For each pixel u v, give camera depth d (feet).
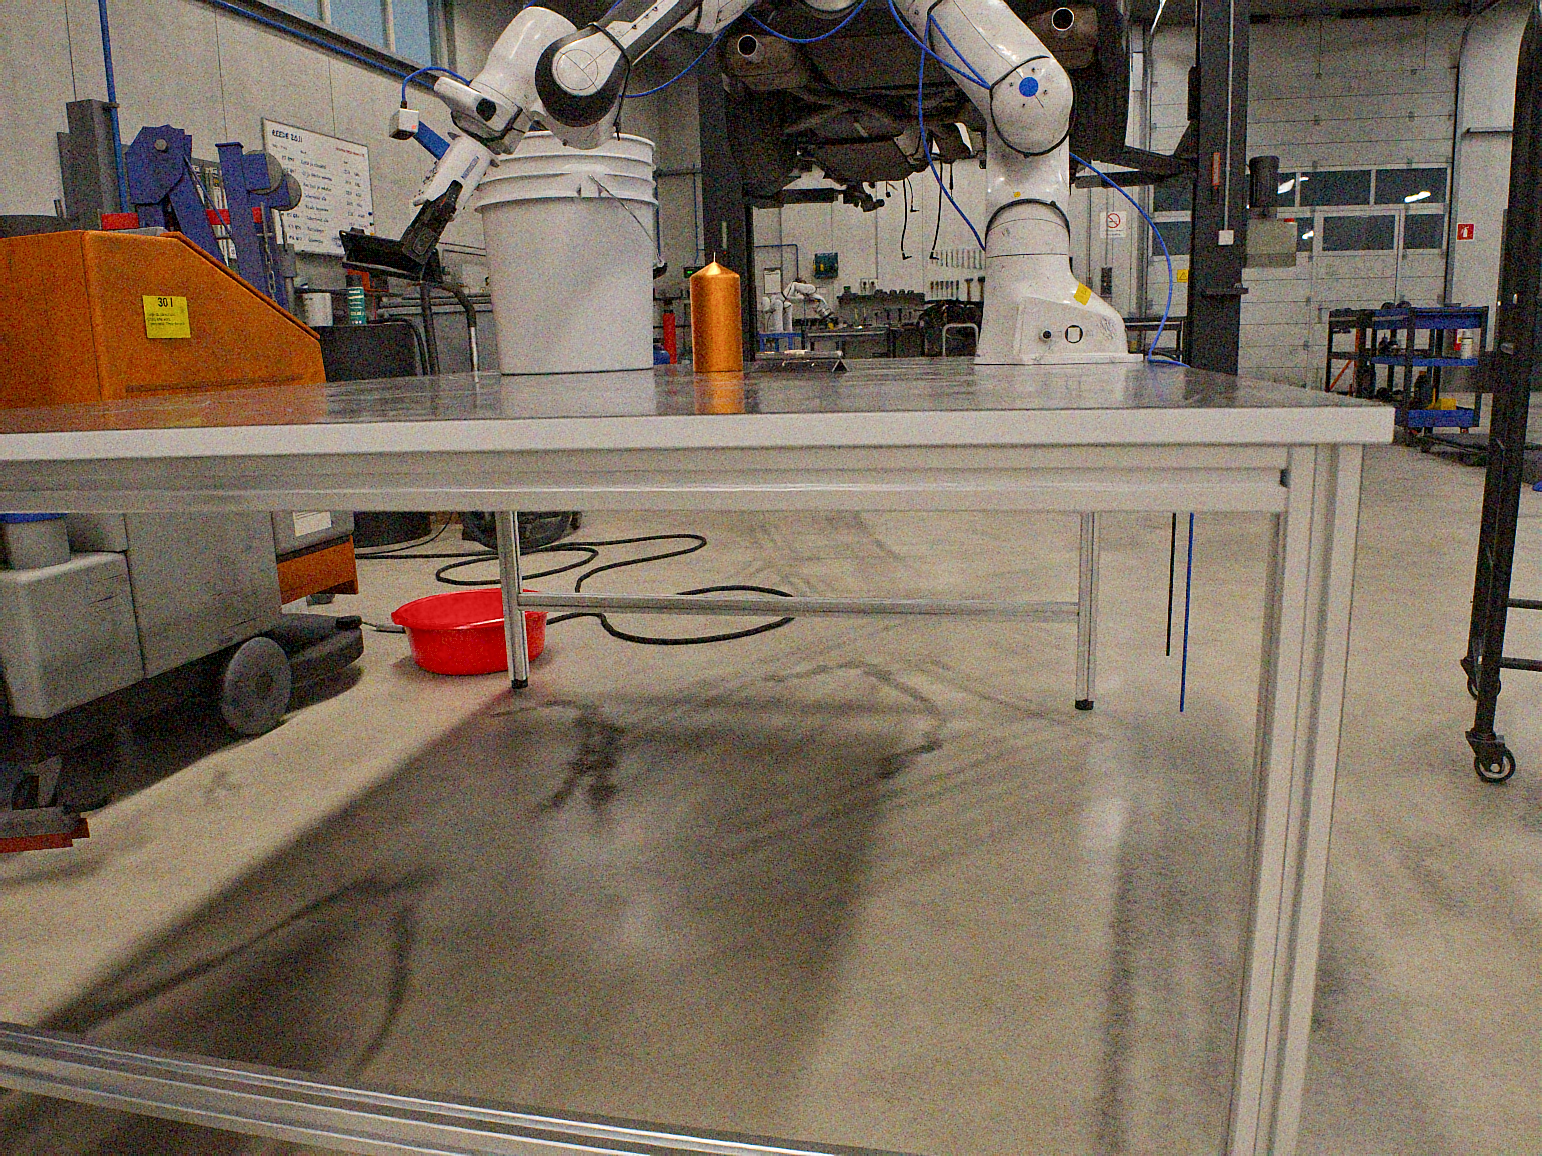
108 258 6.030
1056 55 14.510
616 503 2.087
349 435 2.141
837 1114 3.558
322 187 24.328
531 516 14.594
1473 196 40.204
